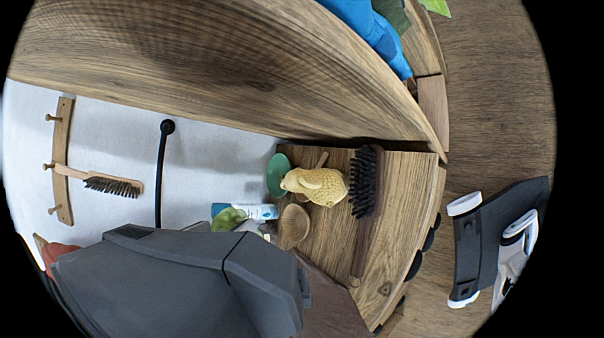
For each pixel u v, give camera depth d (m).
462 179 0.515
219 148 0.480
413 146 0.286
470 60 0.481
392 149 0.395
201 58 0.093
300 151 0.464
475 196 0.352
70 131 0.227
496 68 0.319
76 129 0.241
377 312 0.163
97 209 0.267
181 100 0.215
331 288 0.268
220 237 0.058
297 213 0.415
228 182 0.492
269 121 0.287
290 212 0.422
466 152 0.520
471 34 0.430
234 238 0.056
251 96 0.162
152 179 0.375
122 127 0.330
